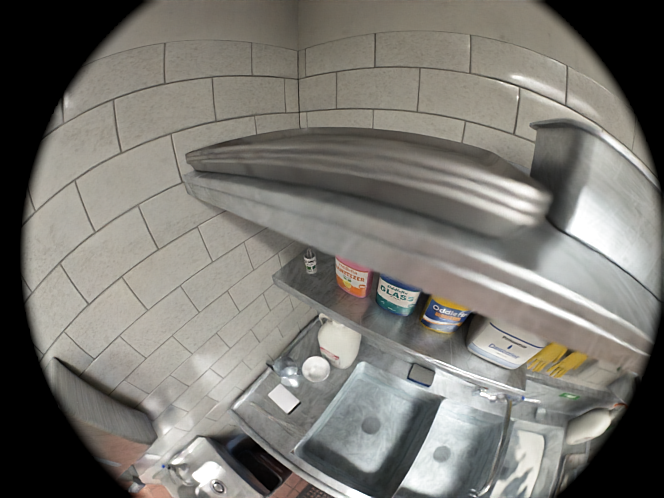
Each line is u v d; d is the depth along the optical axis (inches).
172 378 13.79
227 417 23.11
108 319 7.62
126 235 8.55
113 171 6.28
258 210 6.70
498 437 18.37
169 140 9.15
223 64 9.16
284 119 17.24
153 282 11.38
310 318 38.12
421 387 26.84
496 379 11.96
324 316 27.45
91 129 3.47
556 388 13.57
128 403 8.17
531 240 3.78
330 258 25.50
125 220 8.22
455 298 4.12
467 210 3.46
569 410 12.84
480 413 22.16
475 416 23.44
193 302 15.45
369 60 11.75
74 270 4.78
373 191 4.54
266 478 29.23
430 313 15.82
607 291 2.01
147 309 11.15
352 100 14.90
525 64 5.53
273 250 23.46
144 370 10.68
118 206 7.44
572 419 11.14
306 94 16.58
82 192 4.52
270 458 31.43
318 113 17.35
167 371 13.23
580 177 3.02
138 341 10.29
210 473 14.50
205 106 10.18
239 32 8.06
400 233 4.11
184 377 15.30
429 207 3.99
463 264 3.61
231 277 19.02
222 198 8.00
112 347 7.76
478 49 6.95
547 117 6.91
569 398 12.62
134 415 7.70
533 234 4.05
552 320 2.73
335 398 26.93
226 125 12.57
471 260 3.46
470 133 11.49
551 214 4.70
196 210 13.44
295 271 23.49
